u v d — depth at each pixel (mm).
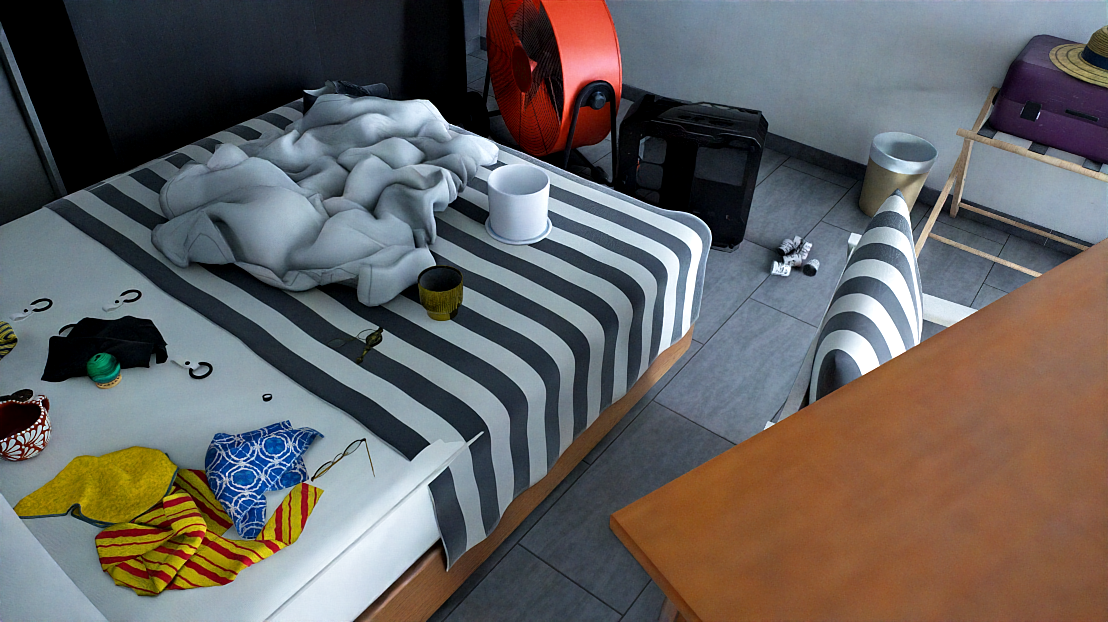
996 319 527
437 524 1503
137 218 1985
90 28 2108
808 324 2542
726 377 2343
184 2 2288
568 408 1777
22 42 2314
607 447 2125
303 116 2223
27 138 2119
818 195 3157
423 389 1564
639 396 2132
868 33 2957
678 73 3538
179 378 1566
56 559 1249
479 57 4097
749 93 3376
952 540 392
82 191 2091
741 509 403
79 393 1524
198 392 1539
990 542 392
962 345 506
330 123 2215
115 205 2028
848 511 404
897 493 413
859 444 439
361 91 2434
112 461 1388
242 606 1205
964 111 2885
